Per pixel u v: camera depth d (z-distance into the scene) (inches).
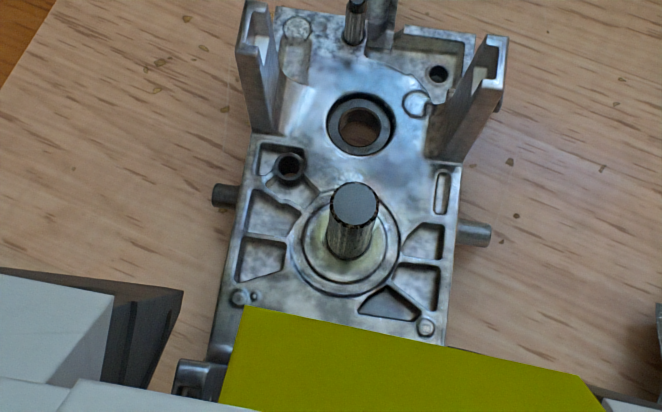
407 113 6.47
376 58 6.93
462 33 6.72
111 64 7.17
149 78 7.14
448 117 6.23
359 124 7.03
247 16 5.07
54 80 7.11
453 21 7.40
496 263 6.63
